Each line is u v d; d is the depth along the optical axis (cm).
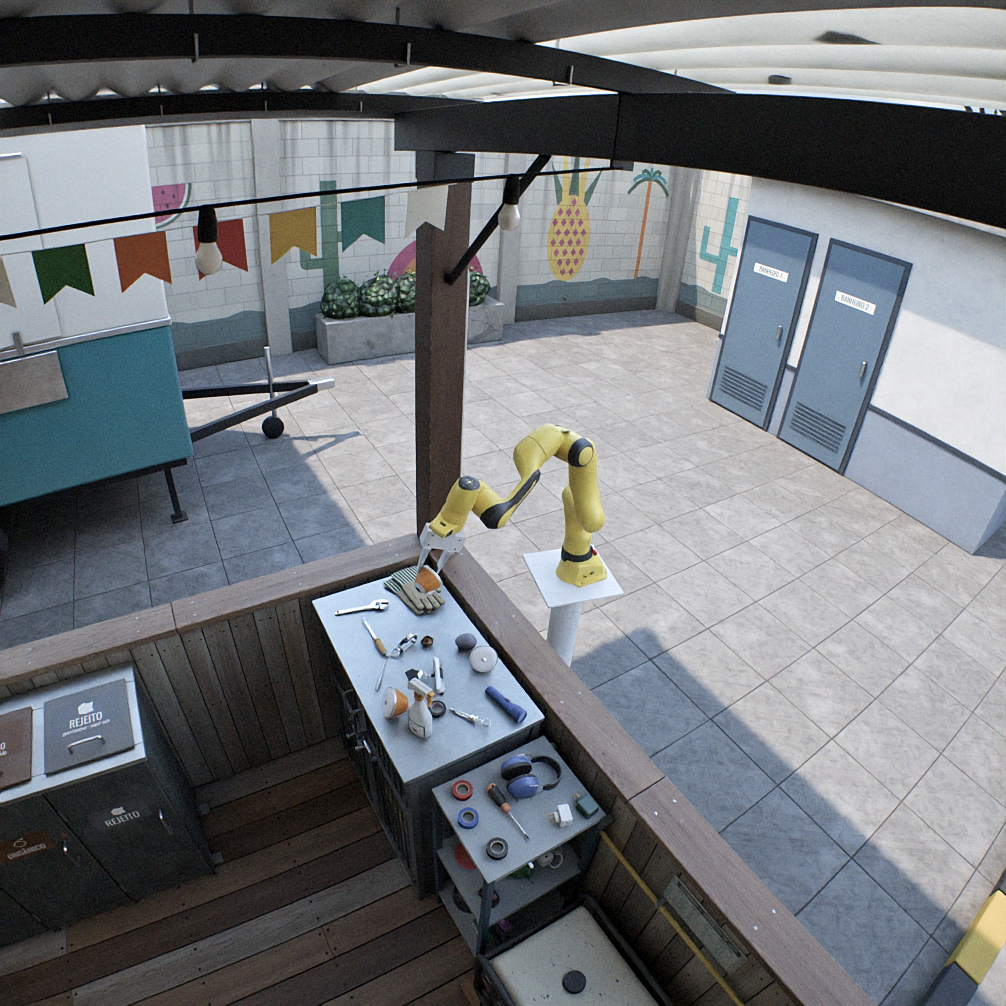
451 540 198.1
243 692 239.9
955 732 302.5
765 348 601.0
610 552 430.9
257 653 234.0
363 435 550.8
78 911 184.2
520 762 176.4
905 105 67.4
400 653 209.8
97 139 265.7
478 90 188.9
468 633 213.2
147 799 177.4
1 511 334.9
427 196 178.4
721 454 574.3
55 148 255.3
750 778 280.1
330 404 601.8
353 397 619.3
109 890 187.9
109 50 63.8
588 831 195.3
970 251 401.2
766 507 498.8
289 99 172.7
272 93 168.9
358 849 238.4
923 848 242.7
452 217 188.1
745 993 137.2
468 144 164.1
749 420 643.8
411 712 178.1
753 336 610.0
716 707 318.4
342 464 504.6
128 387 341.7
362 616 220.5
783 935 130.8
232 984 183.9
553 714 192.5
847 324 513.8
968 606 400.9
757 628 373.3
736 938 136.7
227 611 215.5
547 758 183.5
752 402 633.2
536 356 761.3
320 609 224.3
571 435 210.3
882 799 267.6
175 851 196.9
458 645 211.6
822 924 215.4
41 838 159.7
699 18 66.7
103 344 320.5
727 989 138.9
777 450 593.6
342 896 219.9
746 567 426.7
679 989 166.6
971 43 52.0
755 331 606.1
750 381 627.7
